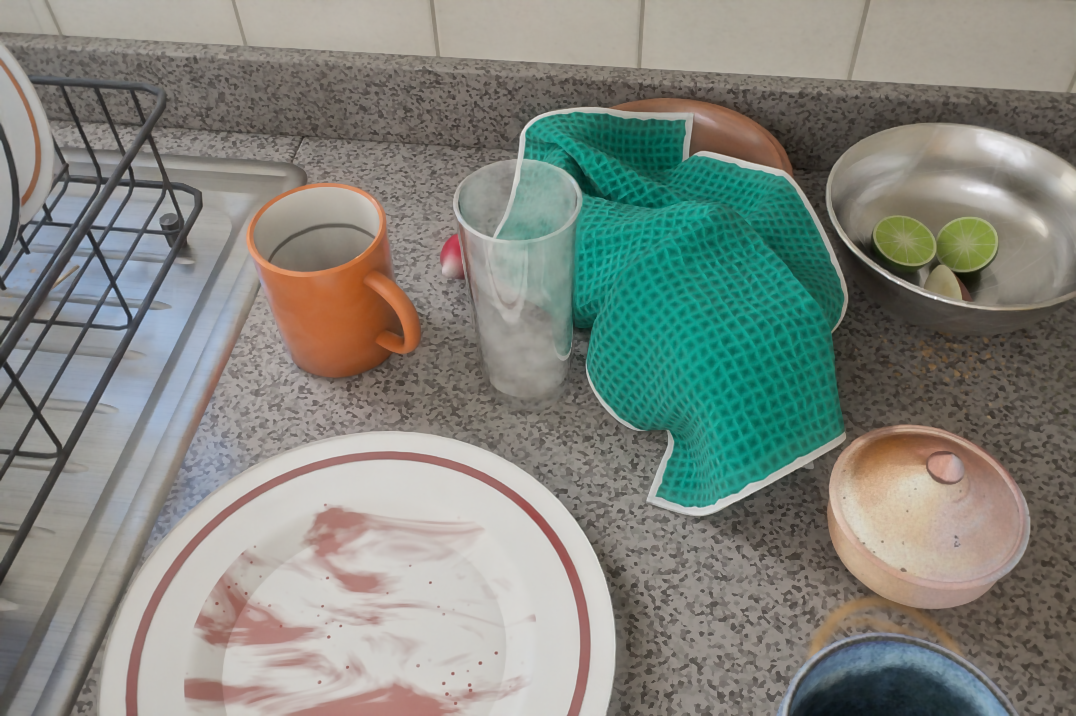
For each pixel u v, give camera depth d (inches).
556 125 26.85
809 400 20.88
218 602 20.67
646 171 28.27
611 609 19.98
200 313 26.62
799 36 27.47
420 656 20.11
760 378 20.60
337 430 24.10
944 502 19.43
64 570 21.94
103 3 29.72
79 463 23.84
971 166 27.23
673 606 20.90
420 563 21.48
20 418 24.77
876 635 15.39
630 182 25.98
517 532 21.38
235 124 31.65
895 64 27.71
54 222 27.85
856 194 27.07
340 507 22.05
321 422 24.27
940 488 19.47
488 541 21.39
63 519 22.83
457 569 21.37
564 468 23.22
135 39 30.53
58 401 24.95
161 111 25.30
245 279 27.32
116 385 25.39
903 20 26.71
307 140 31.54
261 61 29.71
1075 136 27.88
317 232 25.21
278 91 30.45
